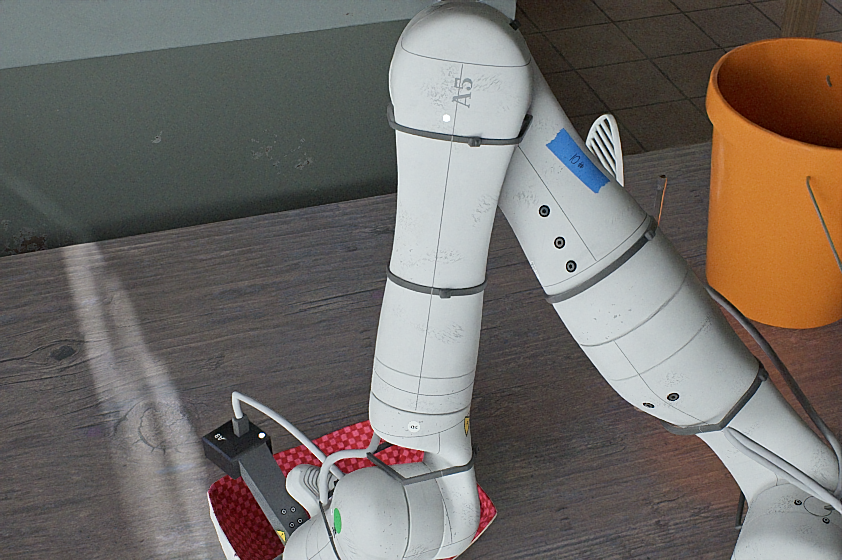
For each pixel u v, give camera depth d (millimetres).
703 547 1407
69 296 1691
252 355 1616
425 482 981
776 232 1592
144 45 1690
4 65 1648
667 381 931
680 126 3501
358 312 1686
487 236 902
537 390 1585
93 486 1445
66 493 1436
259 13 1713
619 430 1538
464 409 958
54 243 1831
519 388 1587
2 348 1611
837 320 1695
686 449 1518
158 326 1652
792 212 1565
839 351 1658
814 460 998
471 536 994
